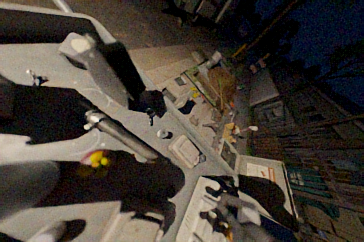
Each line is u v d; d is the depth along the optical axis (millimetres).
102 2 1265
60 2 210
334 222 3118
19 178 98
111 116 232
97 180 183
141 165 235
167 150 290
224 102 2551
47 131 167
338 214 1335
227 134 1076
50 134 168
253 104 4040
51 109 178
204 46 3109
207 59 2656
